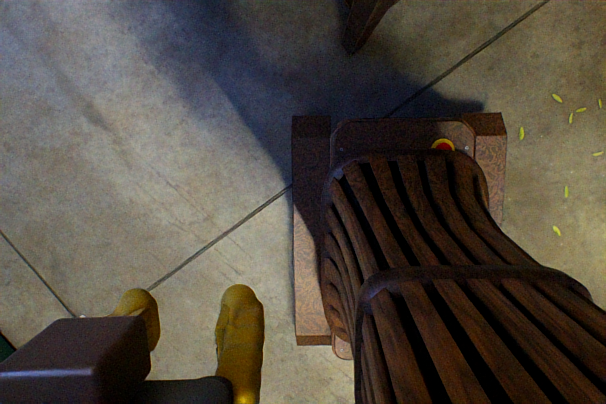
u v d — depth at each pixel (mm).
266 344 1259
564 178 1156
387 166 902
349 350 1039
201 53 1119
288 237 1201
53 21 1113
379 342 463
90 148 1169
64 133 1163
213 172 1173
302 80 1126
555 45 1098
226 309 246
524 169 1154
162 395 149
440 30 1097
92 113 1152
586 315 423
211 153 1164
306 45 1110
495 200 1036
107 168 1177
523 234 1186
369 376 463
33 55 1129
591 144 1139
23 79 1140
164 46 1118
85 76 1136
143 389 153
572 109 1125
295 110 1140
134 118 1152
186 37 1113
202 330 1255
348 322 722
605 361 344
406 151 928
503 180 1027
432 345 377
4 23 1116
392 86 1124
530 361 360
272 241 1204
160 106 1145
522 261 573
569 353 370
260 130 1151
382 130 946
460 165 916
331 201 950
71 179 1185
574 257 1194
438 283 502
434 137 946
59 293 1244
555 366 338
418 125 942
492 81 1116
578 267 1199
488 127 1021
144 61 1126
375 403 421
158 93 1139
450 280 509
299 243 1065
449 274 513
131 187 1185
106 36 1117
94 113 1152
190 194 1185
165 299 1241
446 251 606
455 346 371
